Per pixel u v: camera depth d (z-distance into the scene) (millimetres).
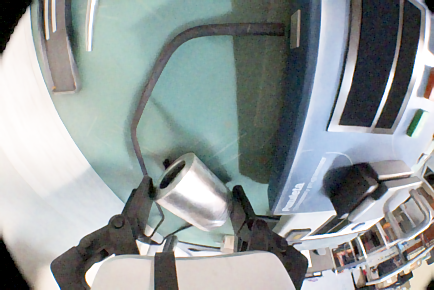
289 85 61
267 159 111
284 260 74
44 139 86
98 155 141
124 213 68
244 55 66
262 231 82
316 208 95
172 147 115
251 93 80
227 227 221
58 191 102
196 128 100
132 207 67
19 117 50
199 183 88
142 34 61
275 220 152
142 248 255
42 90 76
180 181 79
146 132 108
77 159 136
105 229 53
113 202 200
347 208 65
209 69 73
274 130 94
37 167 76
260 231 82
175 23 57
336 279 1751
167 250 271
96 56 67
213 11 53
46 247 76
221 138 103
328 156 62
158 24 57
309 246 197
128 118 100
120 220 59
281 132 80
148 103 90
